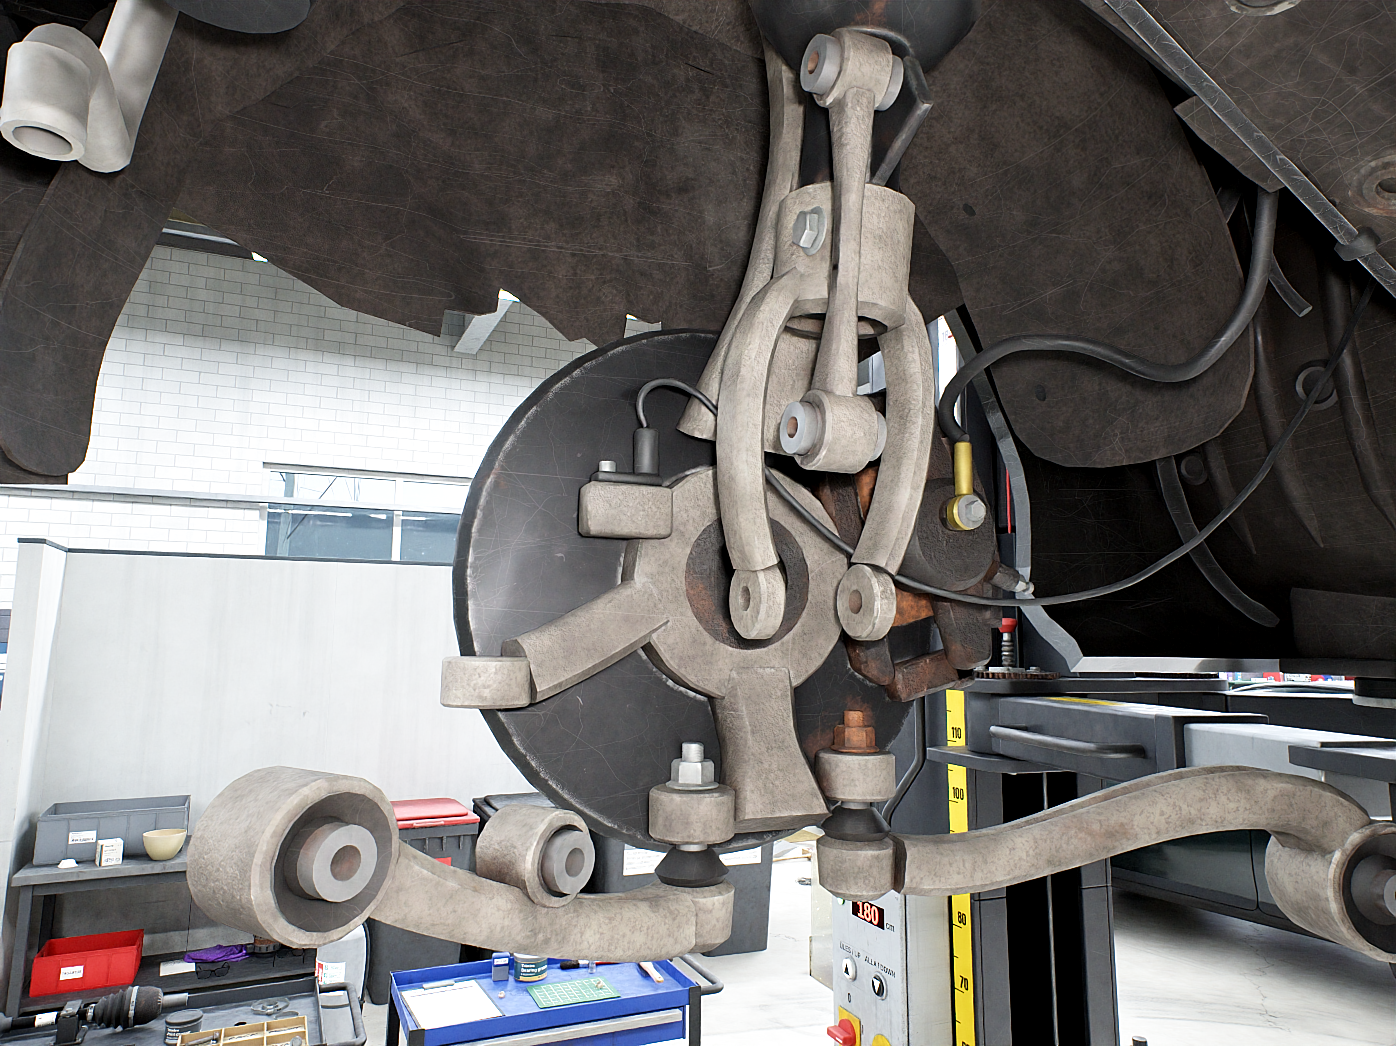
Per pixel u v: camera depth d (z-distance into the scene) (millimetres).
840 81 443
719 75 836
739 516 488
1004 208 865
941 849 569
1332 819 600
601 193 773
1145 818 588
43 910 4875
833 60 441
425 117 733
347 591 5722
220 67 642
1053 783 1812
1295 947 6128
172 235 7818
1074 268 843
